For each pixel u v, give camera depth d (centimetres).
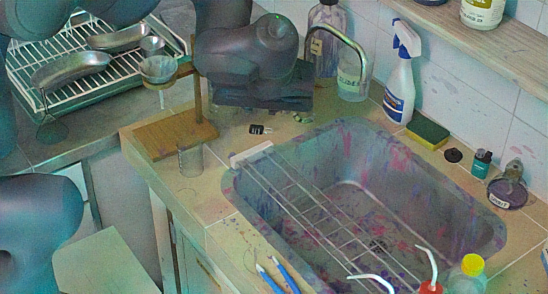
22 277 107.2
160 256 187.4
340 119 161.8
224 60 119.5
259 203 156.2
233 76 122.0
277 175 155.3
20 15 87.5
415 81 163.0
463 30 128.1
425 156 152.8
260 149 149.8
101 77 170.8
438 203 148.6
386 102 161.0
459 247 147.6
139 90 172.6
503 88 141.6
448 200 145.8
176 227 166.6
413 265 151.0
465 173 148.9
